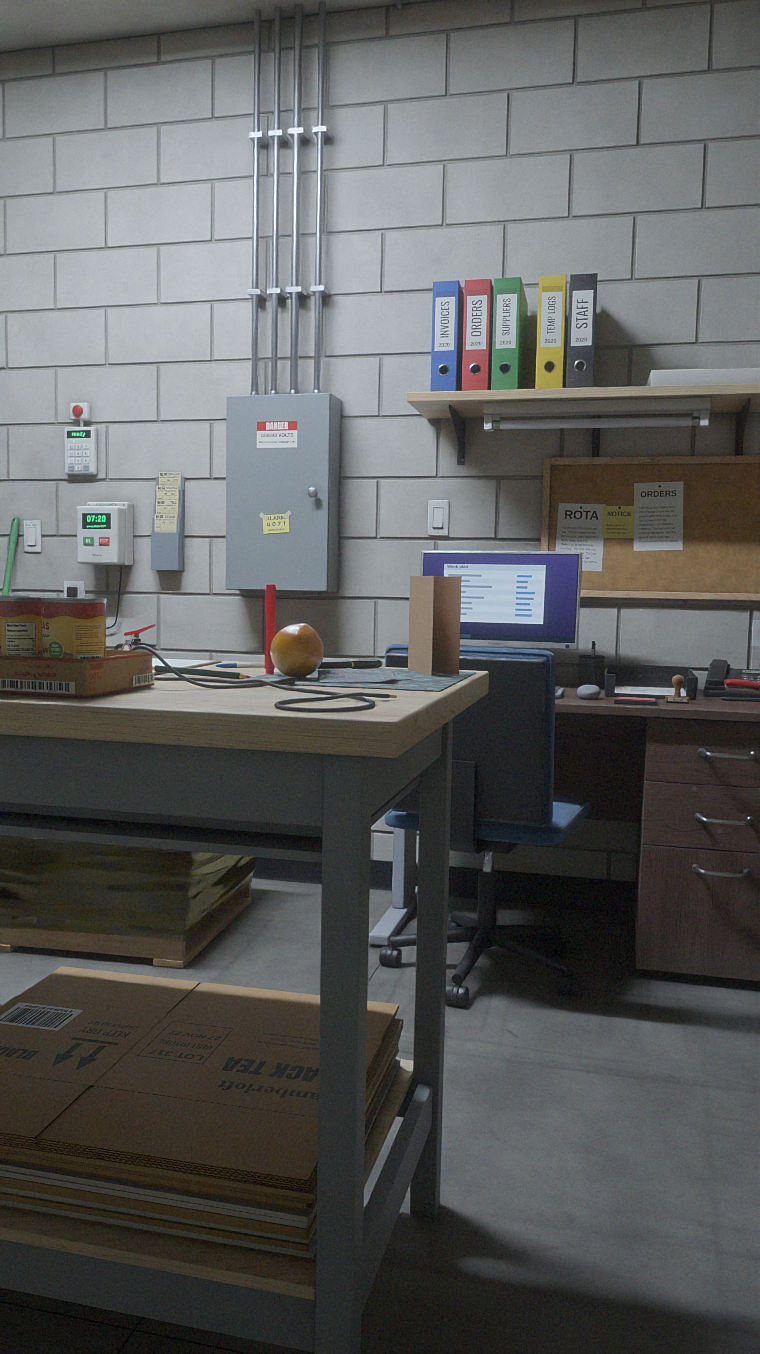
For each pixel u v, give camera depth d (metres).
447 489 3.295
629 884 3.261
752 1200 1.715
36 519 3.659
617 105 3.069
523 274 3.179
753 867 2.596
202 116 3.382
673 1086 2.110
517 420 2.984
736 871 2.607
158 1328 1.391
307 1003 1.643
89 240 3.517
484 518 3.273
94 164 3.488
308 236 3.338
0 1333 1.375
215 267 3.417
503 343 2.921
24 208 3.565
